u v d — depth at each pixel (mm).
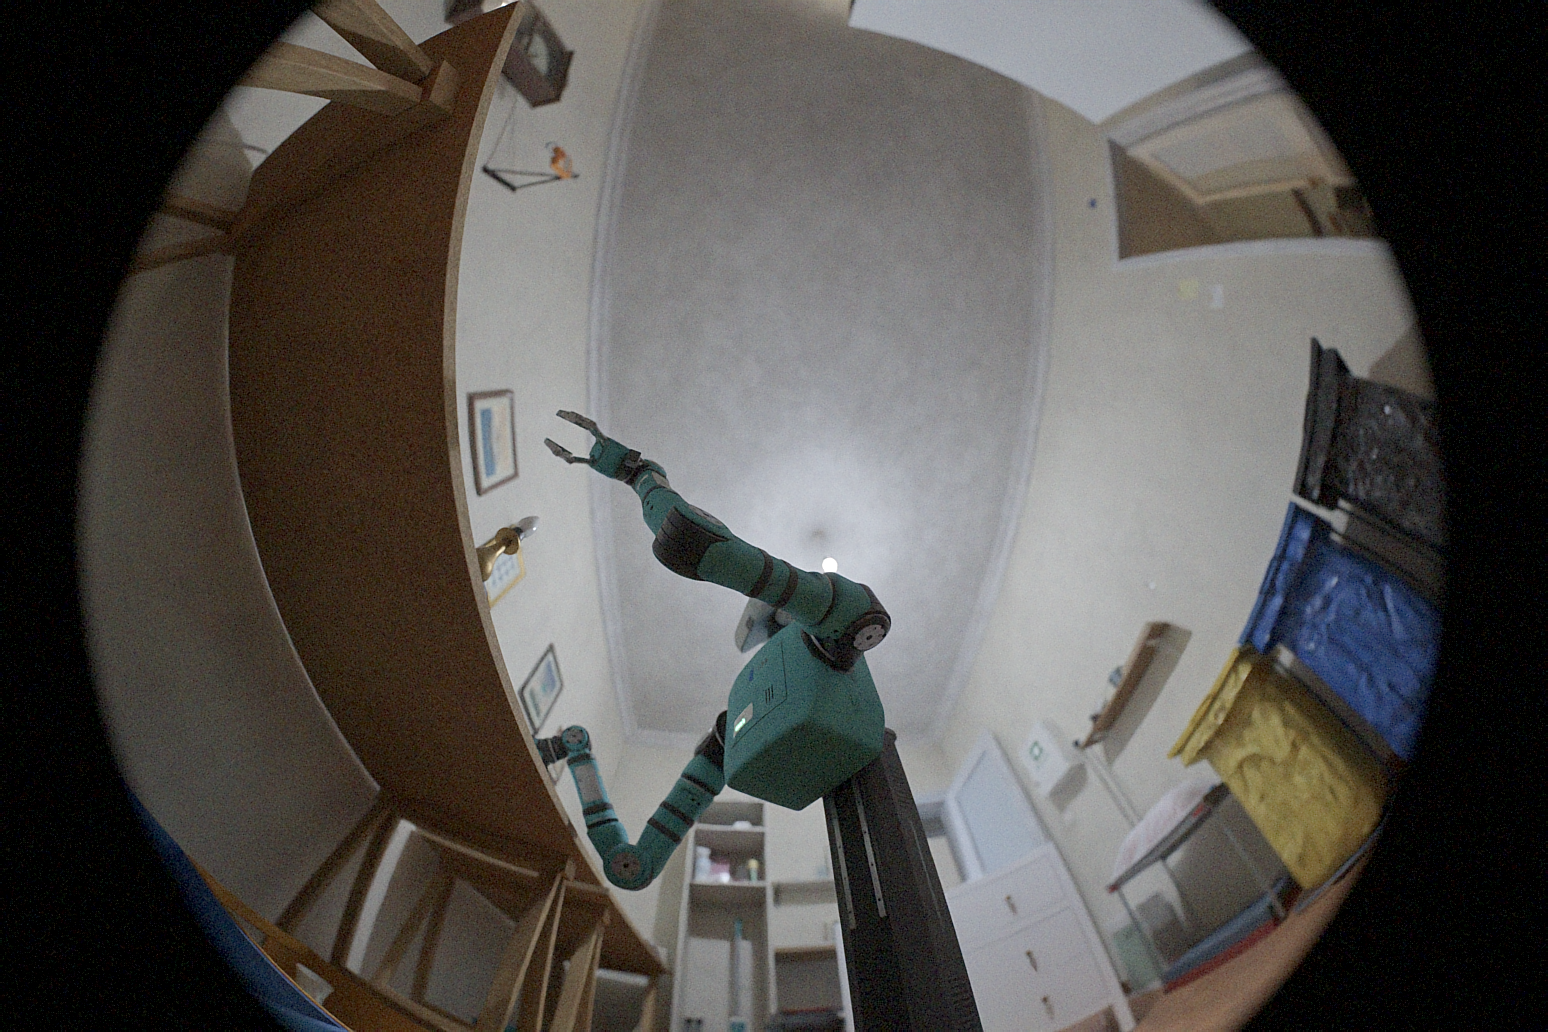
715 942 1643
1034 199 1764
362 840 445
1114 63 359
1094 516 1776
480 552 488
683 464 2434
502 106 717
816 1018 818
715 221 1909
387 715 492
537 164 1082
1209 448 997
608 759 2714
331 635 429
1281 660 574
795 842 2421
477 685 449
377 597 399
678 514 527
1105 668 1569
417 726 495
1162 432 1268
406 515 359
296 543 366
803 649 699
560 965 1126
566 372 1868
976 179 1755
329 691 486
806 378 2265
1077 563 1901
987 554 2704
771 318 2135
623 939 947
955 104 1526
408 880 599
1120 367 1496
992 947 739
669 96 1542
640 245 1943
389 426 321
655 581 2716
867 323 2147
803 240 1963
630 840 2301
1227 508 914
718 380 2259
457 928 701
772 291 2077
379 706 485
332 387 295
